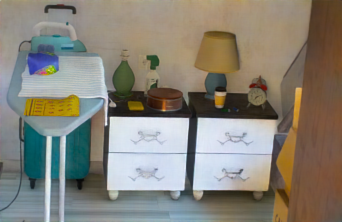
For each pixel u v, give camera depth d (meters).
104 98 3.073
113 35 4.403
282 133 4.685
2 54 4.373
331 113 0.993
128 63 4.460
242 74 4.548
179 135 4.177
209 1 4.398
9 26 4.330
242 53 4.509
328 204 0.995
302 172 1.115
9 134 4.519
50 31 4.361
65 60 3.596
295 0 4.445
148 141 4.162
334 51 0.987
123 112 4.087
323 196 1.016
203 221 4.110
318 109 1.048
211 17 4.427
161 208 4.231
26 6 4.305
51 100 2.999
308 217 1.080
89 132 4.298
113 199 4.286
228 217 4.174
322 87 1.033
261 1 4.427
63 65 3.510
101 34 4.394
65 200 4.254
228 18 4.438
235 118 4.178
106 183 4.227
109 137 4.128
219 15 4.428
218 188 4.305
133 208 4.210
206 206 4.290
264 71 4.555
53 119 2.803
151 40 4.433
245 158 4.266
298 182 1.134
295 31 4.500
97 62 3.563
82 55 3.709
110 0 4.341
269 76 4.568
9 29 4.335
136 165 4.197
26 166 4.311
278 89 4.598
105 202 4.260
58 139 4.272
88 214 4.107
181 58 4.482
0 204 4.157
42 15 4.329
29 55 3.282
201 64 4.280
